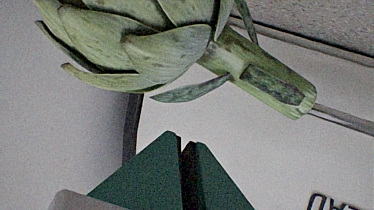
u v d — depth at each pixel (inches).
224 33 10.01
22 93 12.90
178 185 4.89
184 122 15.33
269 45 14.32
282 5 12.74
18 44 12.19
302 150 13.95
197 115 15.08
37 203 15.15
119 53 8.72
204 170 5.29
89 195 4.23
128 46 8.37
